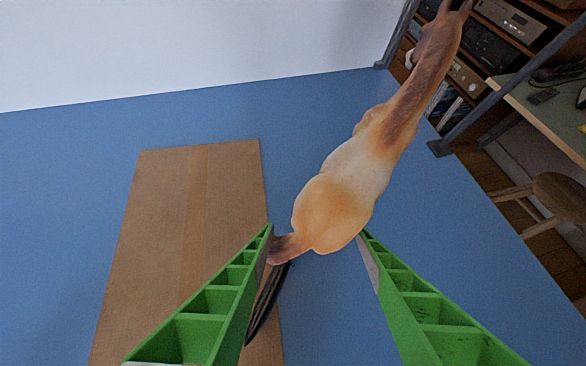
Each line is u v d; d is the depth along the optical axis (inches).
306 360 14.81
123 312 15.59
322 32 26.63
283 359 14.66
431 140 25.39
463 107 61.14
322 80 30.98
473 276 18.15
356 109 28.15
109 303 15.83
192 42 23.79
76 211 19.41
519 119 55.98
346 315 16.28
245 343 11.51
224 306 3.78
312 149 24.37
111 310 15.61
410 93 4.89
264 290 12.85
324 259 18.29
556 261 51.76
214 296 3.73
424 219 20.61
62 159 22.14
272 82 30.20
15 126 24.05
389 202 21.37
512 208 58.64
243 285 3.76
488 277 18.17
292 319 15.99
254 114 26.79
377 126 5.42
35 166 21.57
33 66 21.89
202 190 20.90
